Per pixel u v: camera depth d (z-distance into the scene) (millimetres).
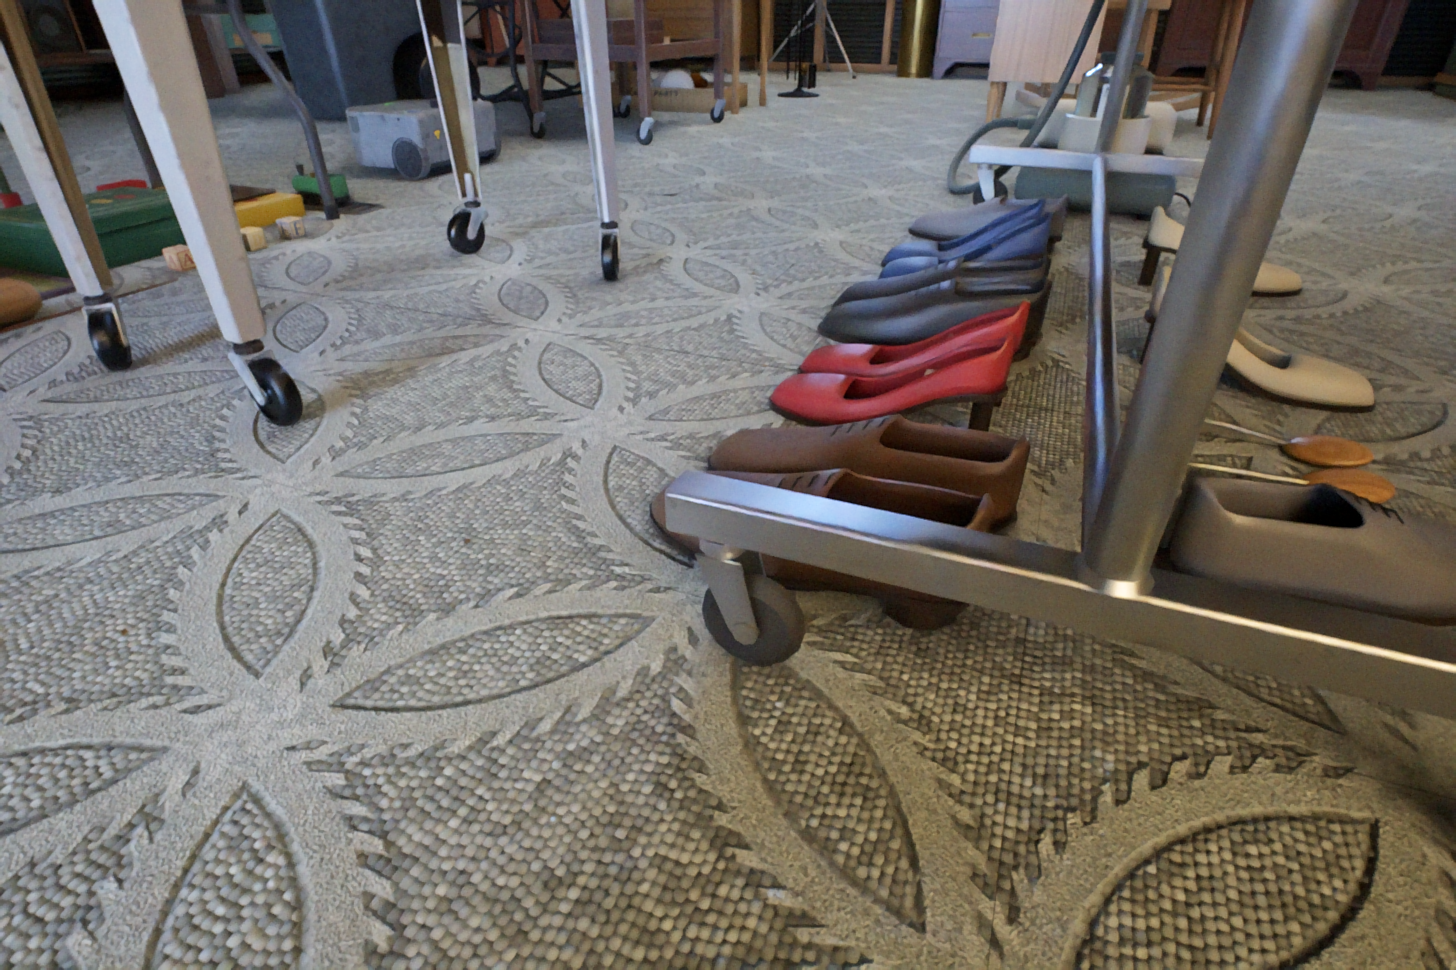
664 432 847
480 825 441
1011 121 1903
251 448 819
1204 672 541
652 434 843
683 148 2534
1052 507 719
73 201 933
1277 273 1225
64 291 1256
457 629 580
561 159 2357
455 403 910
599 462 792
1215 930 390
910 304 1023
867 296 1134
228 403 912
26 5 3388
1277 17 273
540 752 484
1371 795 457
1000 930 391
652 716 509
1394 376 971
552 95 2954
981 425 802
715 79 2983
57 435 844
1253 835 435
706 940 387
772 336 1092
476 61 5693
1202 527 565
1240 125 292
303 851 428
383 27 3014
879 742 490
